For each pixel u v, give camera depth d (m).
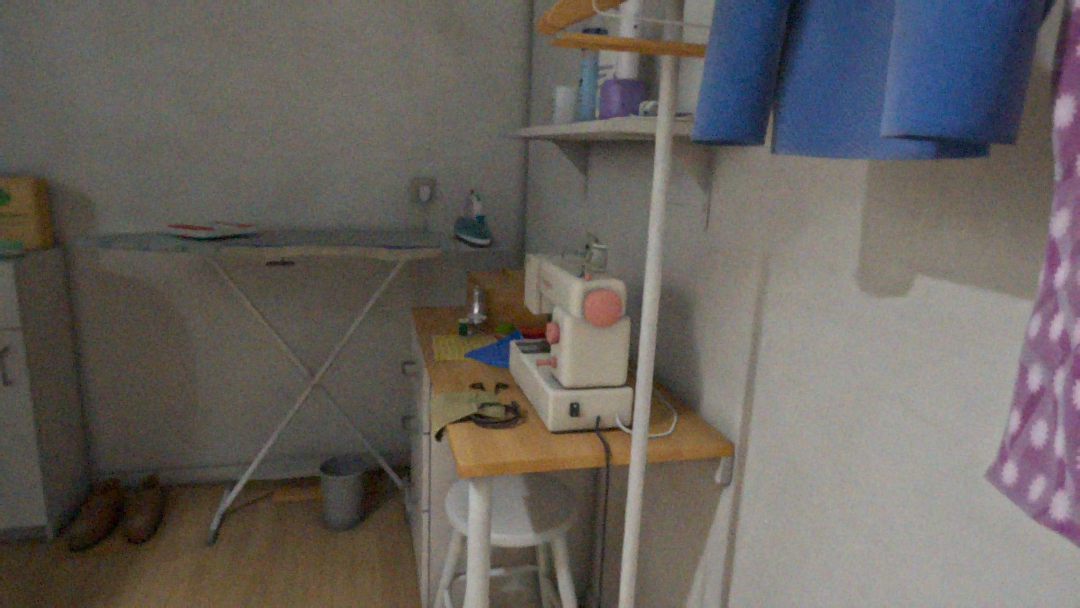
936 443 0.698
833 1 0.568
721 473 1.081
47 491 1.958
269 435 2.390
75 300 2.138
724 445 1.070
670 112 0.844
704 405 1.173
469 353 1.453
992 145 0.631
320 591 1.816
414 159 2.301
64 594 1.761
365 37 2.177
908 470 0.734
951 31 0.382
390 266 2.362
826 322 0.861
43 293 1.952
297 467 2.274
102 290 2.151
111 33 2.001
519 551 1.713
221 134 2.136
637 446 0.945
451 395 1.213
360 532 2.101
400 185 2.309
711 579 1.158
